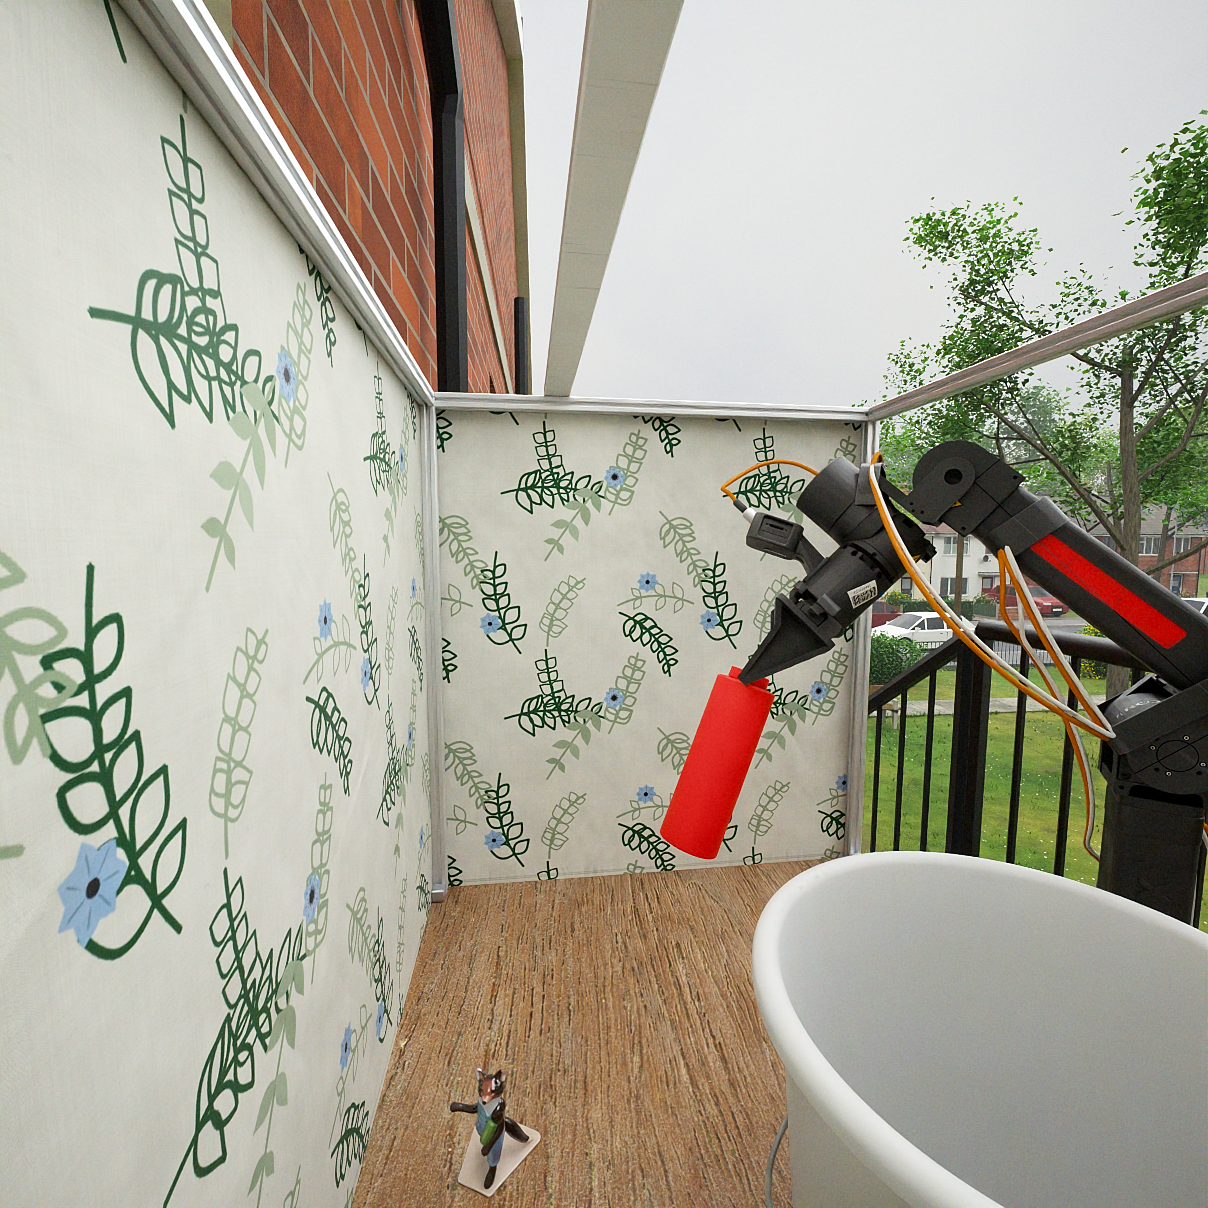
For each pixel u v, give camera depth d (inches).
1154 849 16.98
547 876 35.63
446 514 32.90
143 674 8.54
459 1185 18.35
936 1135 17.42
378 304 19.58
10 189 6.32
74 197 7.25
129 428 8.28
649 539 34.58
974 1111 17.12
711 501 34.87
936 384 29.05
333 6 27.57
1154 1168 14.17
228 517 11.07
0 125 6.18
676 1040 23.92
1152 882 17.06
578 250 16.48
